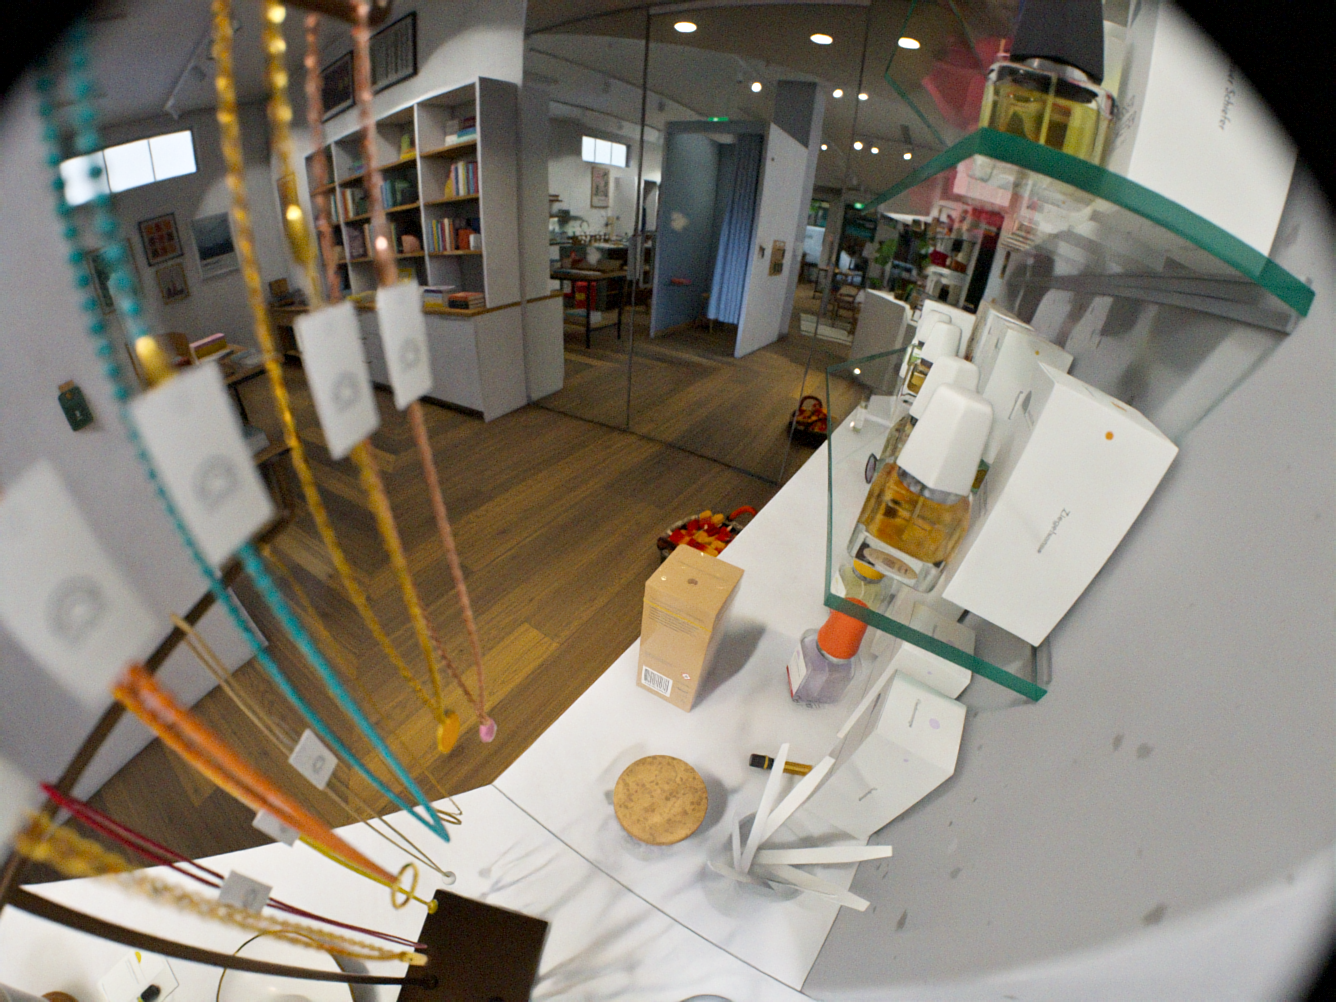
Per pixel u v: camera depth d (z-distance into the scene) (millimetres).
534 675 1544
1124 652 123
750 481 2560
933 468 189
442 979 228
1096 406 127
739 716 401
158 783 1047
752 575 542
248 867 259
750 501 2404
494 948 248
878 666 355
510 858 301
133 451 874
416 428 87
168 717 1201
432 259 2579
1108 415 125
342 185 2550
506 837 312
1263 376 64
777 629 480
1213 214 58
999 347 310
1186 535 102
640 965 251
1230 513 80
